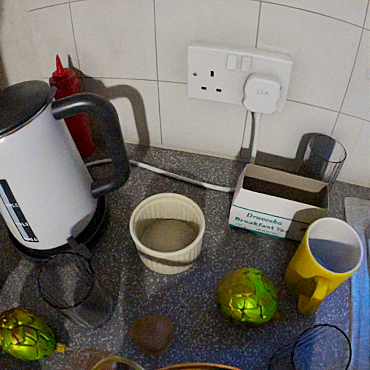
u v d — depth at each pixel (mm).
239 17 330
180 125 496
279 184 413
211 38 364
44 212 310
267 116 439
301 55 346
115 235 406
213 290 352
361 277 349
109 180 383
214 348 298
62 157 306
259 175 411
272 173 397
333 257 344
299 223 366
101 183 384
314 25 307
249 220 393
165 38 379
